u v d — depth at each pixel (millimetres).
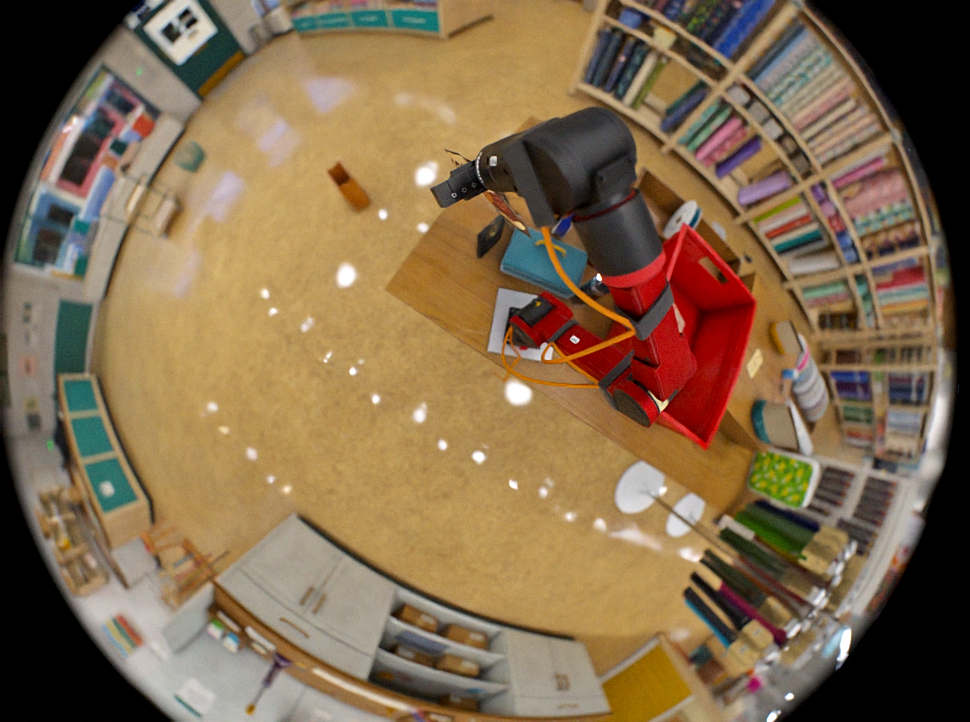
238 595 556
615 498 1409
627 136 124
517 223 385
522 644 1133
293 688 396
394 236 1456
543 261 601
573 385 323
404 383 1427
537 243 591
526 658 1001
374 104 1498
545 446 1420
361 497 1401
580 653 1120
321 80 1517
